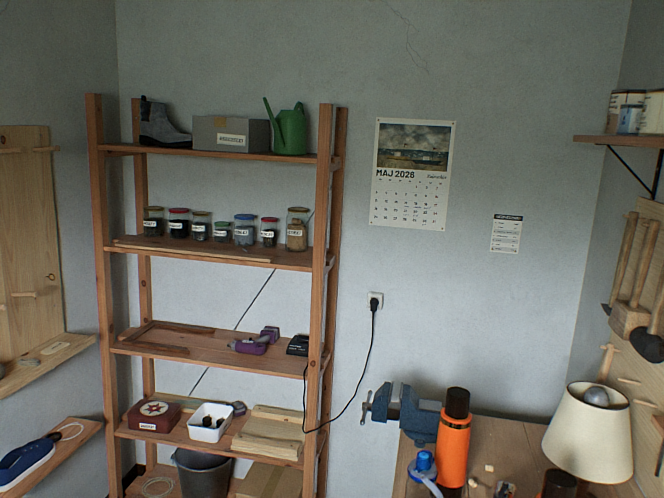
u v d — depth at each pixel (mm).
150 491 2332
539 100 1824
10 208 1623
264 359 2009
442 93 1884
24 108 1660
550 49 1781
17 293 1656
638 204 1424
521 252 1954
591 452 1188
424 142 1934
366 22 1882
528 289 1980
